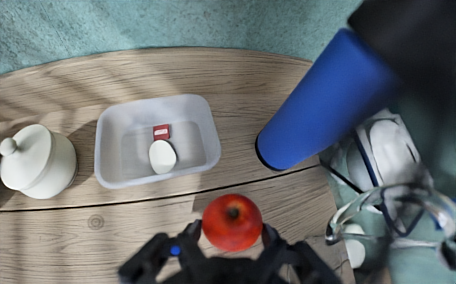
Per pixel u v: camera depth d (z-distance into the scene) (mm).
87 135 194
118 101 228
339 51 90
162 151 204
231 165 231
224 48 207
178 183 202
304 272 90
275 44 223
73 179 162
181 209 189
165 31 167
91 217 153
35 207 131
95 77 173
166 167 198
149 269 77
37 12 85
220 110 269
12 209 117
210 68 223
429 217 443
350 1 159
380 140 529
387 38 60
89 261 130
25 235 112
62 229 134
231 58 214
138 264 75
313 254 96
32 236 116
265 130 216
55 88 157
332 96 107
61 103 183
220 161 229
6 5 62
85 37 134
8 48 92
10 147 83
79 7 104
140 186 187
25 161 97
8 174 87
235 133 256
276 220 209
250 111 283
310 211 226
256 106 292
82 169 173
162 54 180
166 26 162
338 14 179
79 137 189
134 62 176
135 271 69
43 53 123
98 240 144
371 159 317
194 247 98
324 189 249
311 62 254
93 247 139
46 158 110
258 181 230
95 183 172
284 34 208
